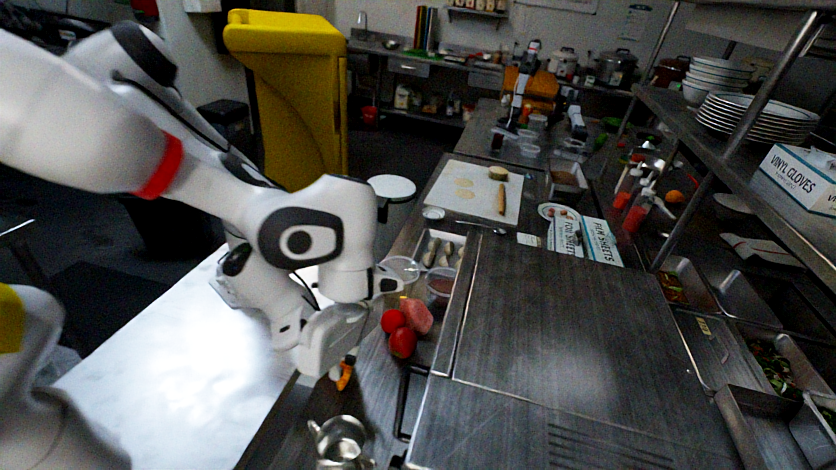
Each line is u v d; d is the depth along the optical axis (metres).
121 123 0.359
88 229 2.554
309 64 2.351
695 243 1.538
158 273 2.299
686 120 1.210
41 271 1.244
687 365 0.580
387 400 0.813
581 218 1.426
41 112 0.318
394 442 0.742
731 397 0.851
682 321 1.134
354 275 0.545
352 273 0.543
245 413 0.810
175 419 0.783
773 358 1.113
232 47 2.155
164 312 1.003
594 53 4.445
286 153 2.647
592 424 0.480
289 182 2.780
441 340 0.561
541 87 3.297
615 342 0.601
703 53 4.204
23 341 0.489
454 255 1.269
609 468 0.437
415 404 0.813
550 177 1.655
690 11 4.033
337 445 0.721
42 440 0.526
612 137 2.760
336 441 0.726
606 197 1.798
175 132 0.595
